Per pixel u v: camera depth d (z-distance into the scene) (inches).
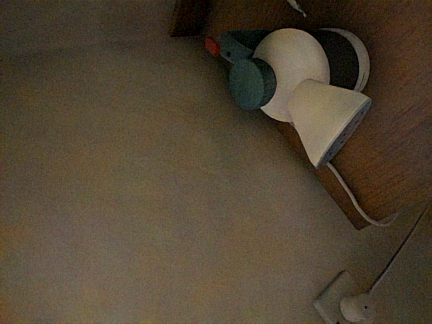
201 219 13.88
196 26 20.87
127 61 18.26
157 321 10.65
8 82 13.99
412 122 11.92
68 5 14.93
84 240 11.33
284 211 16.10
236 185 15.86
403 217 20.00
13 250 10.03
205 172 15.57
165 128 16.27
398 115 12.33
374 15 11.56
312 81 9.74
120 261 11.42
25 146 12.51
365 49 12.16
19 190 11.35
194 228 13.47
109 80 16.74
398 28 10.98
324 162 10.04
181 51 21.04
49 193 11.80
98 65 17.11
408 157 12.58
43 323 9.12
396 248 17.89
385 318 14.49
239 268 13.18
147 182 13.91
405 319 14.92
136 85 17.33
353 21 12.42
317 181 18.55
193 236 13.23
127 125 15.39
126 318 10.31
